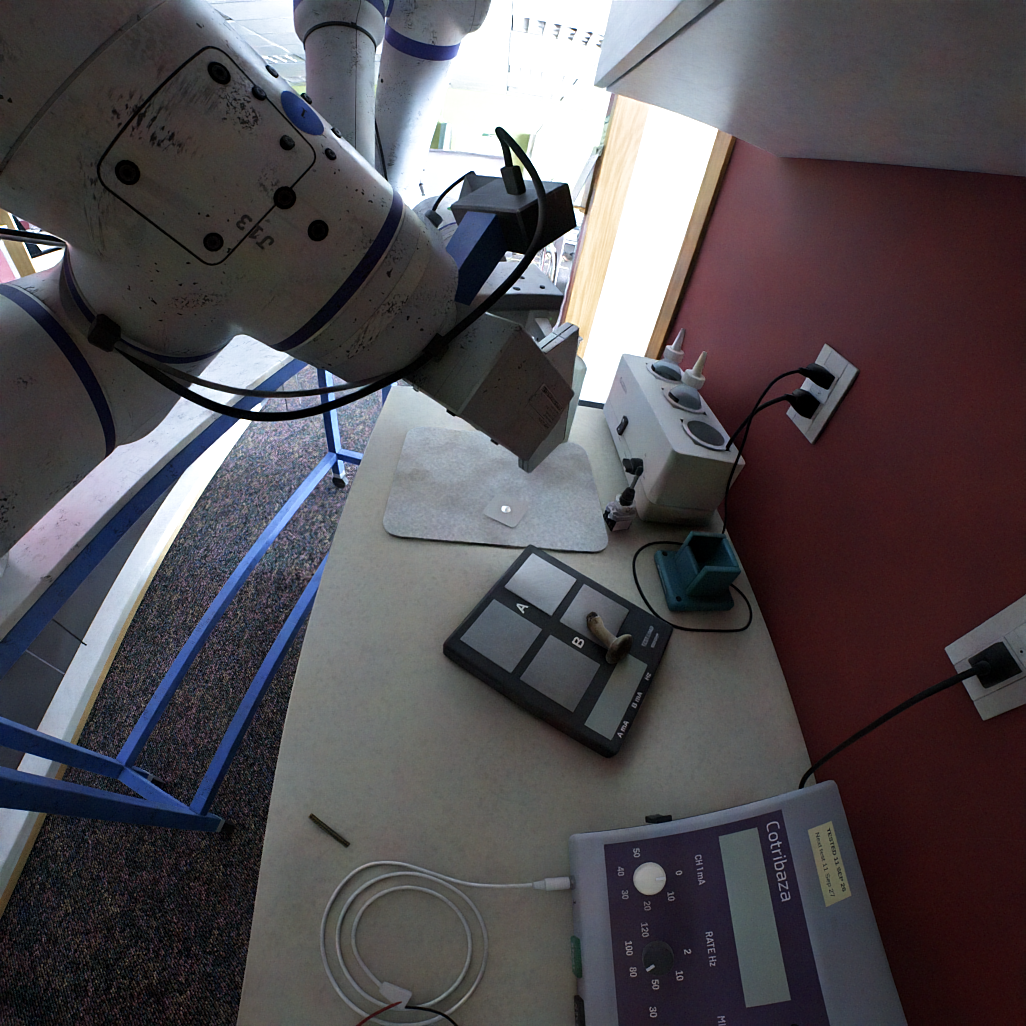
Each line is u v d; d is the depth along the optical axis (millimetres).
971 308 212
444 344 194
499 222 201
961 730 206
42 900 494
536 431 256
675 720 391
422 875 258
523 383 221
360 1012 173
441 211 438
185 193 79
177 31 53
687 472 508
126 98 54
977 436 220
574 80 4603
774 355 504
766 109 271
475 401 204
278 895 222
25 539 331
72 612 1002
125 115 56
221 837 756
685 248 728
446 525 525
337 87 329
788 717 402
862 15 103
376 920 227
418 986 196
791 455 476
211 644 1130
